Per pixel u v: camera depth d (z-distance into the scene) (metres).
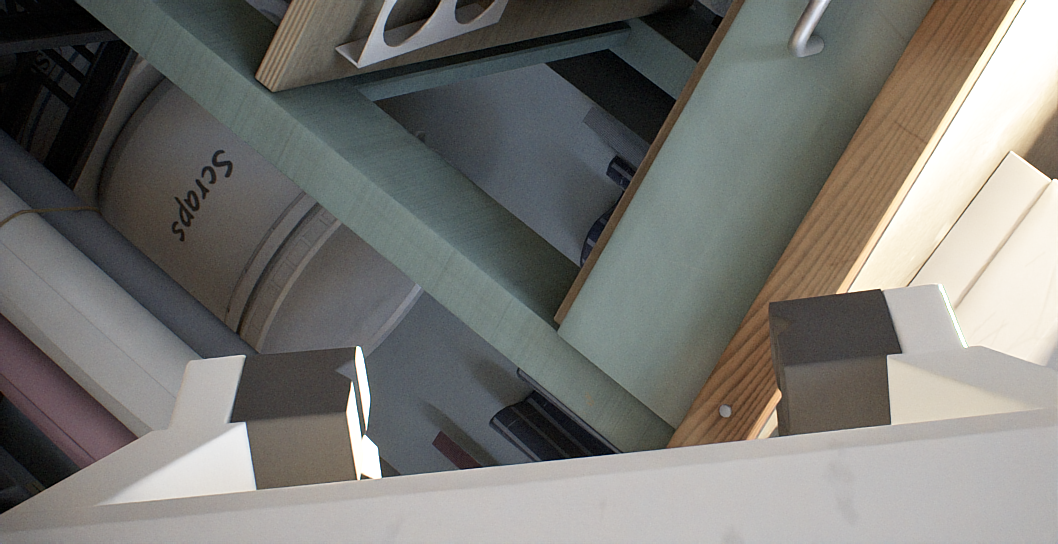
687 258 1.598
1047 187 1.626
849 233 1.512
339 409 0.214
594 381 1.660
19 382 1.904
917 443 0.176
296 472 0.215
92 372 1.833
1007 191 1.633
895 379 0.214
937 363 0.211
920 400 0.211
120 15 1.788
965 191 1.613
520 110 2.283
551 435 2.285
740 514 0.169
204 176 2.087
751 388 1.558
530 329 1.676
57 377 1.893
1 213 1.879
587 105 2.252
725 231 1.583
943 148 1.510
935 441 0.176
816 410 0.216
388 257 1.717
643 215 1.607
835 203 1.513
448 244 1.695
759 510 0.170
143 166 2.112
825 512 0.169
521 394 2.330
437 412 2.375
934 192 1.555
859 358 0.214
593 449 2.291
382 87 1.872
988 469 0.172
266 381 0.221
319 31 1.743
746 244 1.578
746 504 0.171
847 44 1.527
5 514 0.181
